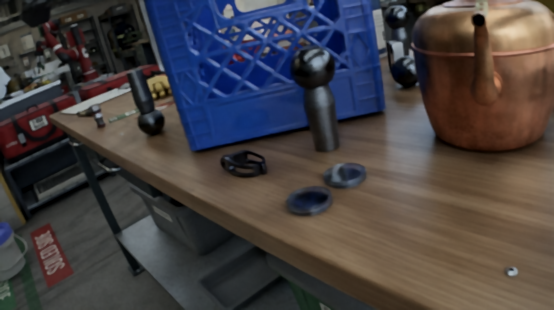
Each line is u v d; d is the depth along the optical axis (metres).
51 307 1.625
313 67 0.448
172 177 0.544
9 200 2.477
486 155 0.404
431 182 0.381
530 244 0.264
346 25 0.530
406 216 0.339
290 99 0.576
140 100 0.733
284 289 1.150
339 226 0.350
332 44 0.850
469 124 0.392
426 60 0.399
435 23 0.377
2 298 1.742
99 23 9.586
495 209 0.315
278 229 0.367
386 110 0.605
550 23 0.327
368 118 0.589
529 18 0.323
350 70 0.558
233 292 1.178
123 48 9.334
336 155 0.491
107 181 3.023
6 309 1.646
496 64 0.340
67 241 2.213
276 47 0.541
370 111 0.588
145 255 1.479
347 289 0.305
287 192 0.431
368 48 0.547
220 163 0.525
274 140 0.590
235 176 0.500
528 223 0.286
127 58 10.345
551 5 1.071
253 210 0.410
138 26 9.397
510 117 0.365
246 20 0.523
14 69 8.311
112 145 0.781
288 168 0.487
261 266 1.270
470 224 0.306
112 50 9.749
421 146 0.461
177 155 0.626
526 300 0.219
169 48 0.535
